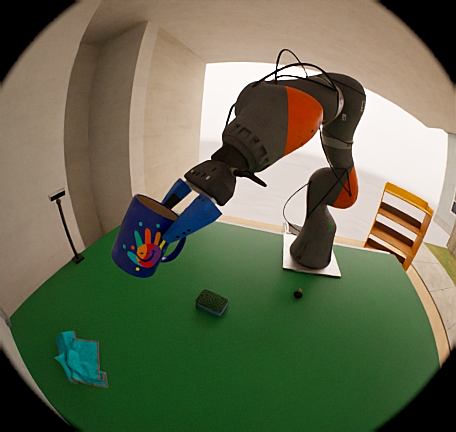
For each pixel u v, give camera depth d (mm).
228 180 220
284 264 737
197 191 247
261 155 242
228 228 1023
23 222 444
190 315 489
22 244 432
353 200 568
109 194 1590
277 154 251
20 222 419
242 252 825
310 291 599
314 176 657
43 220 613
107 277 561
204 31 1065
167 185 2087
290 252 813
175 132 1957
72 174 1309
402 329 296
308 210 716
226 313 510
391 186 1842
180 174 2353
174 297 548
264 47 1375
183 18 762
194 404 215
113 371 239
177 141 2062
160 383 256
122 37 770
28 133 351
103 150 1383
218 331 444
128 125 1204
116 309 442
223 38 1238
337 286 610
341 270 704
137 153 1421
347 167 513
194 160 2691
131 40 796
